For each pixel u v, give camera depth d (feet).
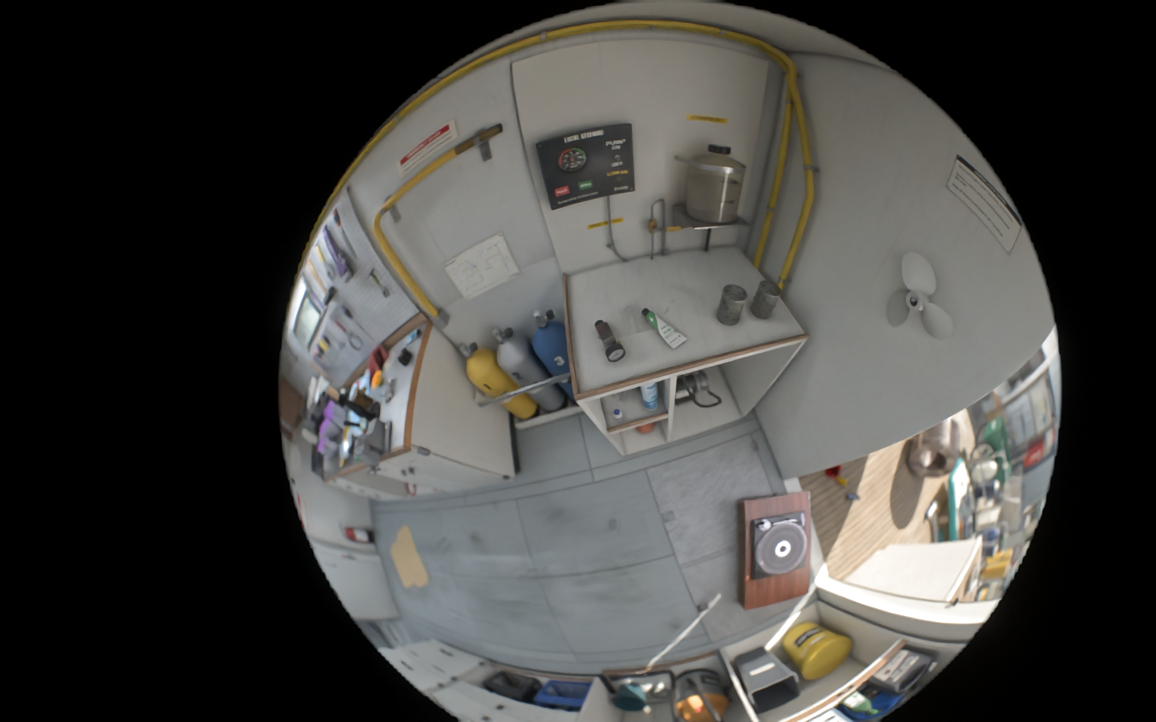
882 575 2.353
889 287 1.355
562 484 4.143
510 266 2.300
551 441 4.489
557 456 4.369
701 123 1.370
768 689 1.547
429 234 1.298
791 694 1.169
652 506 4.052
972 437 4.327
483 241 1.819
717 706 1.254
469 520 3.567
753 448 4.523
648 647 2.731
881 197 0.963
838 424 2.537
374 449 1.167
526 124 0.886
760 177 2.137
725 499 4.116
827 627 2.452
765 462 4.406
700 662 2.510
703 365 2.228
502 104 0.549
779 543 3.180
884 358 1.660
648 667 2.406
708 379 5.067
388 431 1.403
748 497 4.124
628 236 2.578
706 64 0.631
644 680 2.235
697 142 1.596
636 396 3.299
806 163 1.352
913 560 2.001
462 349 2.518
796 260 2.414
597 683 1.889
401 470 1.853
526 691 1.160
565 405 4.644
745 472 4.328
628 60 0.527
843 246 1.665
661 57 0.534
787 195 1.990
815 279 2.249
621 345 2.147
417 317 1.985
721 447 4.534
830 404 2.626
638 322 2.421
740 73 0.712
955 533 2.323
